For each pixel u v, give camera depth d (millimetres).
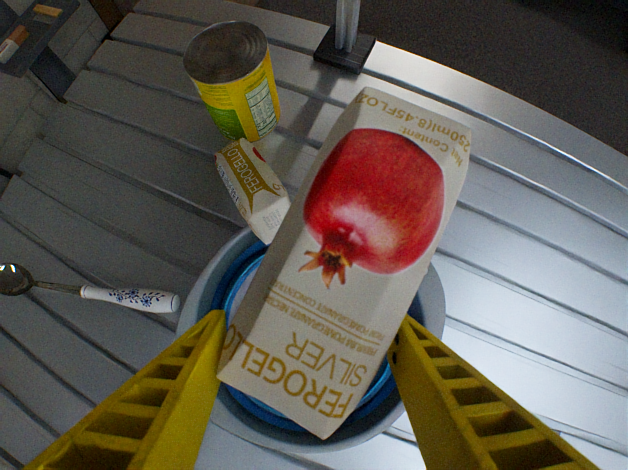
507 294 304
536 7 1366
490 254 314
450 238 320
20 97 988
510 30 1316
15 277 313
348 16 316
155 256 327
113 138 360
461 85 366
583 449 259
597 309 295
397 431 286
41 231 332
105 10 1167
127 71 386
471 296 305
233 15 404
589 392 274
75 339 301
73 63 1151
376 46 383
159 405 68
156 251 335
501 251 315
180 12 411
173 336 301
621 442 258
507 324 296
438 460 63
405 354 93
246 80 260
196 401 75
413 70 372
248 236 301
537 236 320
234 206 333
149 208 335
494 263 312
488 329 296
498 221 332
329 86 368
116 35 406
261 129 336
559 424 278
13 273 312
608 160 339
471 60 1264
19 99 988
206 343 87
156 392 67
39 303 320
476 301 303
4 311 308
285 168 343
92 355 297
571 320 294
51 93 1103
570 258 322
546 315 297
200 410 78
